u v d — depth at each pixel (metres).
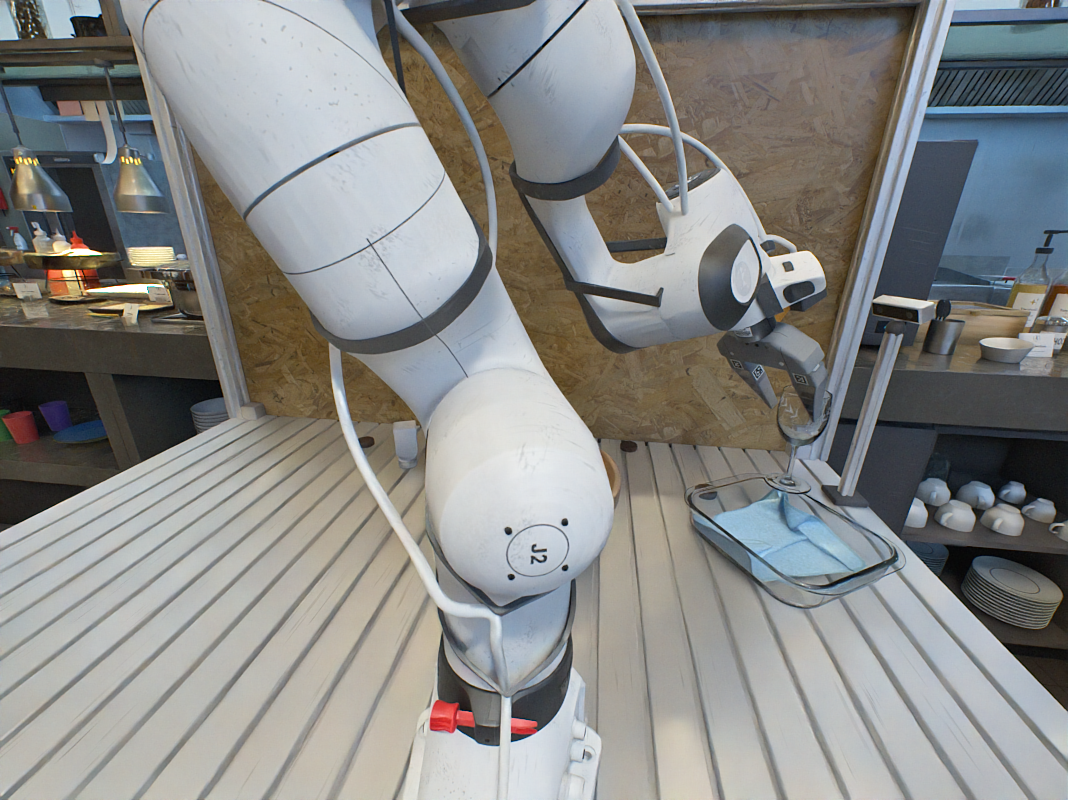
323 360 1.142
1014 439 1.534
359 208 0.213
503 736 0.312
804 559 0.703
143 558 0.695
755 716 0.491
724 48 0.814
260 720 0.477
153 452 1.465
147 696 0.487
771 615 0.607
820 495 0.892
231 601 0.613
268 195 0.209
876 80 0.803
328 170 0.205
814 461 1.027
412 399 0.325
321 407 1.193
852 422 1.139
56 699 0.489
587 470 0.226
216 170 0.214
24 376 1.906
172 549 0.709
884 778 0.426
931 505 1.392
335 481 0.908
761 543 0.717
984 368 1.064
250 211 0.228
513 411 0.244
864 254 0.868
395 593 0.631
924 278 1.147
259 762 0.429
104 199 3.689
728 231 0.441
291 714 0.472
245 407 1.179
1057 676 1.333
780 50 0.805
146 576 0.653
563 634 0.368
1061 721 0.480
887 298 0.768
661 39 0.821
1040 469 1.440
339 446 1.054
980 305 1.403
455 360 0.313
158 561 0.683
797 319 0.963
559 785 0.358
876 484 1.175
